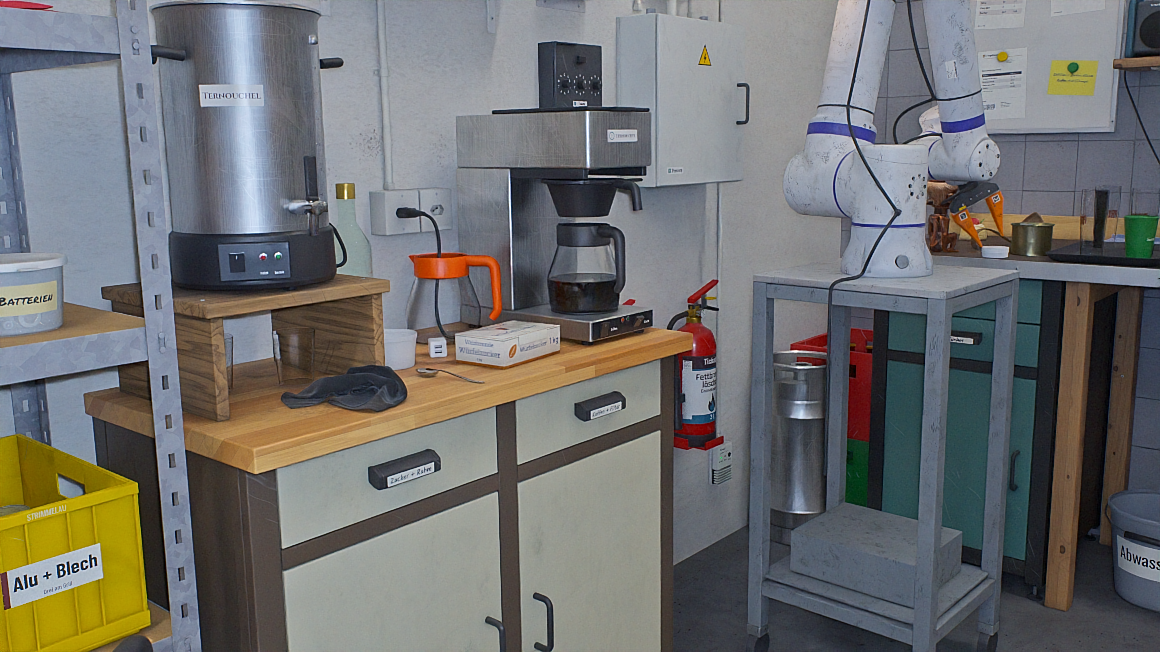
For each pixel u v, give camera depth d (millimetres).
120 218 1640
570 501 1873
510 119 1972
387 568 1551
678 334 2039
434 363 1800
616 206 2613
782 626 2608
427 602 1622
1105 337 2970
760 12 3044
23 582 1182
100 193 1612
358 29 1953
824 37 3361
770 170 3184
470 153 2058
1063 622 2615
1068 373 2581
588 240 1973
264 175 1465
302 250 1510
